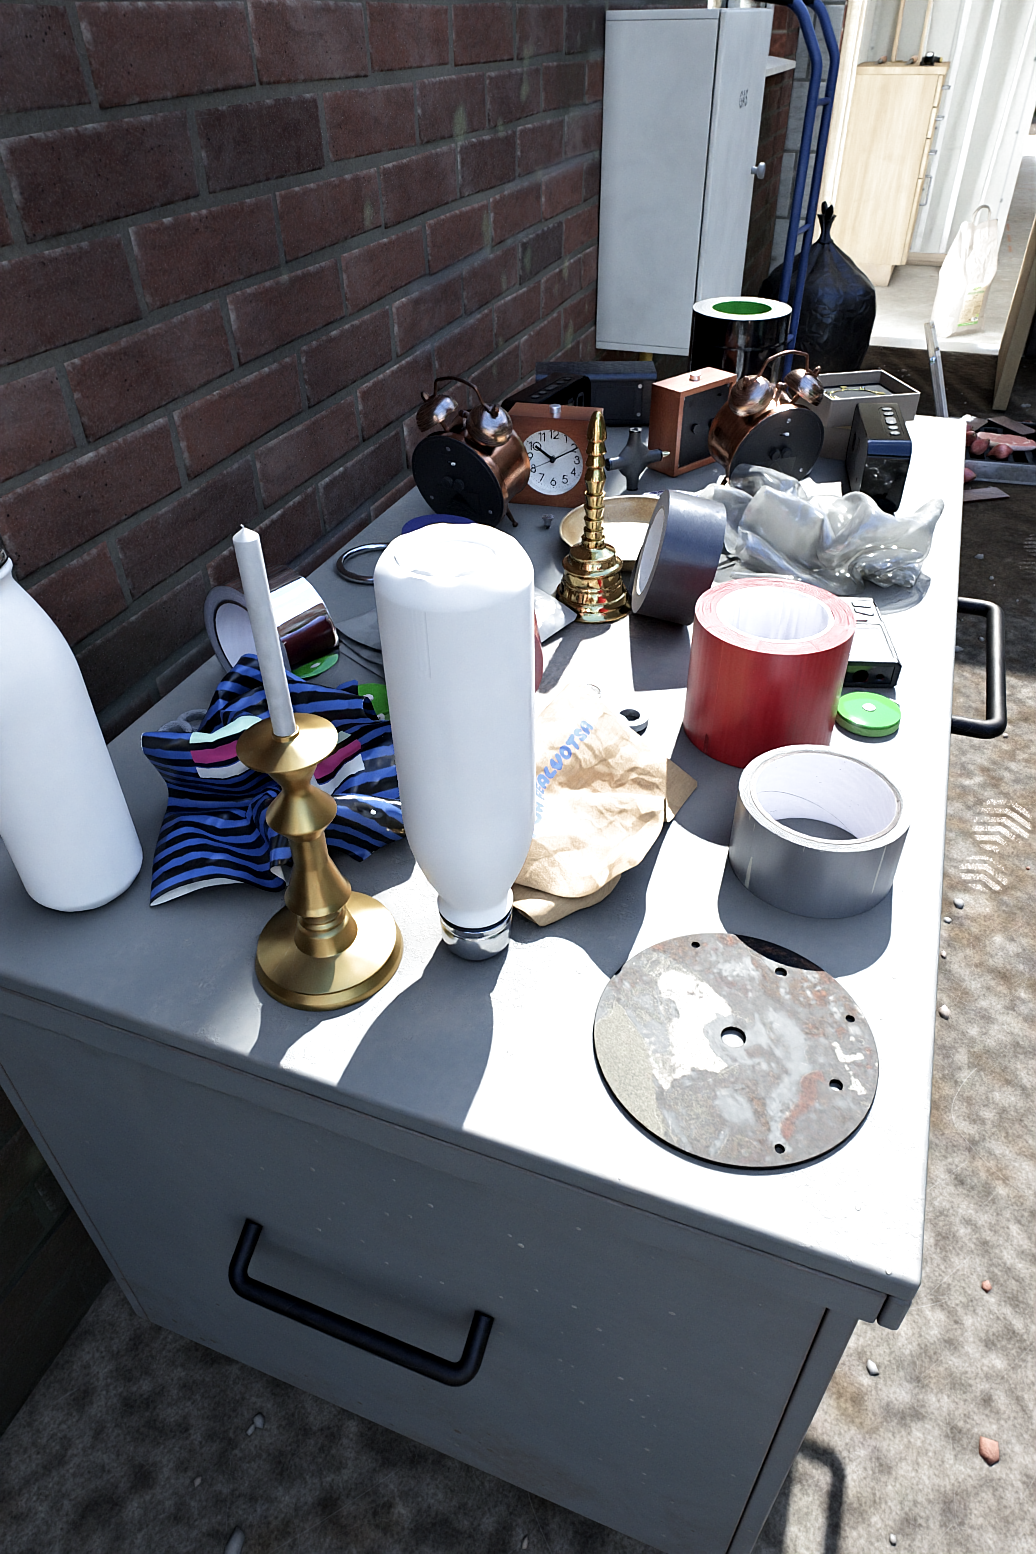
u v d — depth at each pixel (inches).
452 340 55.10
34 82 27.14
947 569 38.17
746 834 23.81
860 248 189.32
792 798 26.14
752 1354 21.44
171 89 31.78
